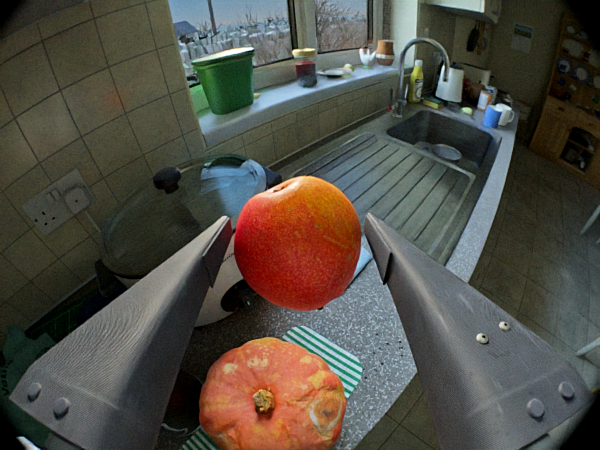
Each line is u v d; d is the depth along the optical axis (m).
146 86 0.392
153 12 0.317
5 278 0.298
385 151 0.763
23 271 0.332
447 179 0.634
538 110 2.333
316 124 0.795
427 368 0.055
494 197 0.557
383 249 0.098
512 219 1.632
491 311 0.053
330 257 0.110
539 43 1.789
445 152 0.991
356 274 0.439
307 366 0.256
